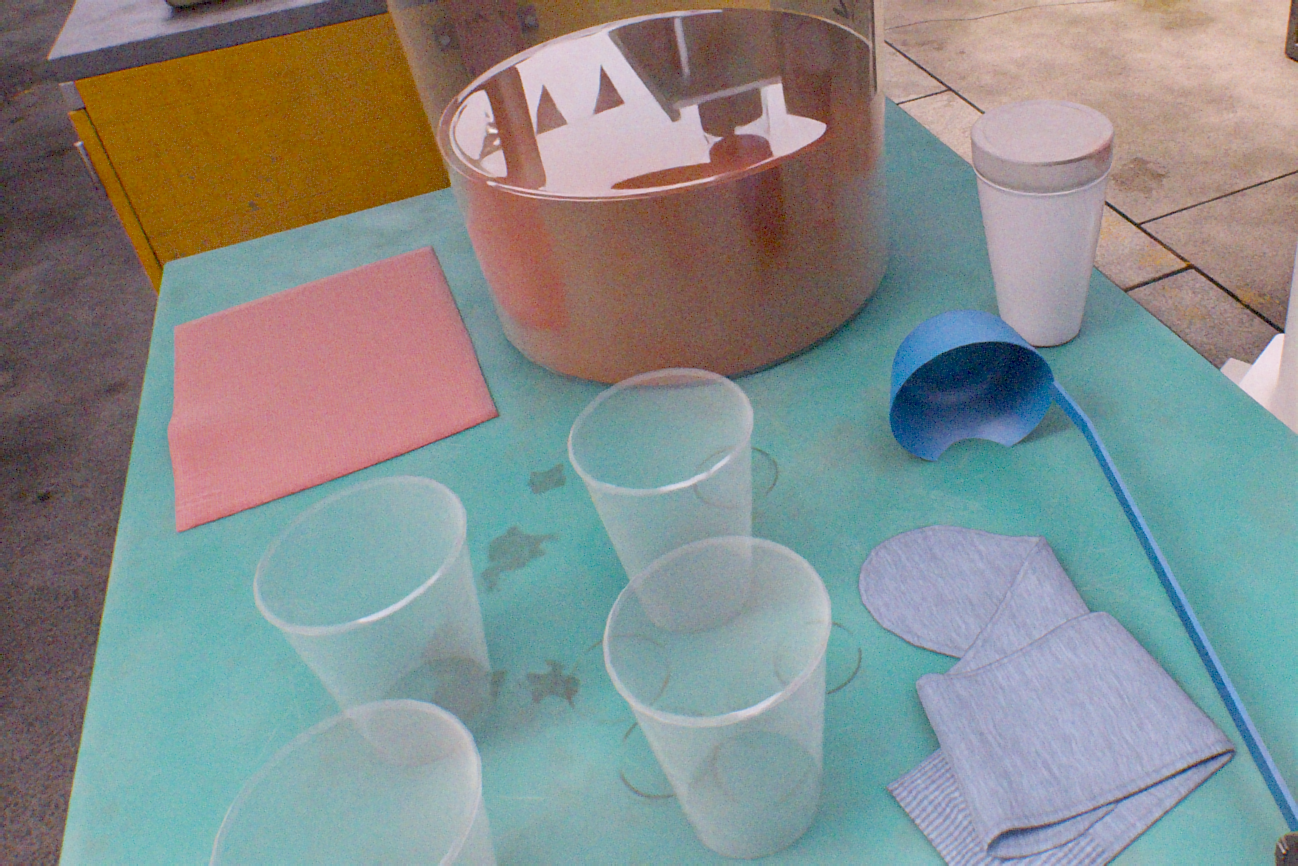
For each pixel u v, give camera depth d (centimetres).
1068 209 57.8
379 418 64.0
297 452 62.1
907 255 73.5
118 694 49.5
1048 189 56.9
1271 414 57.7
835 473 57.0
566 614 50.9
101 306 219.9
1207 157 228.7
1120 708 43.0
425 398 65.1
